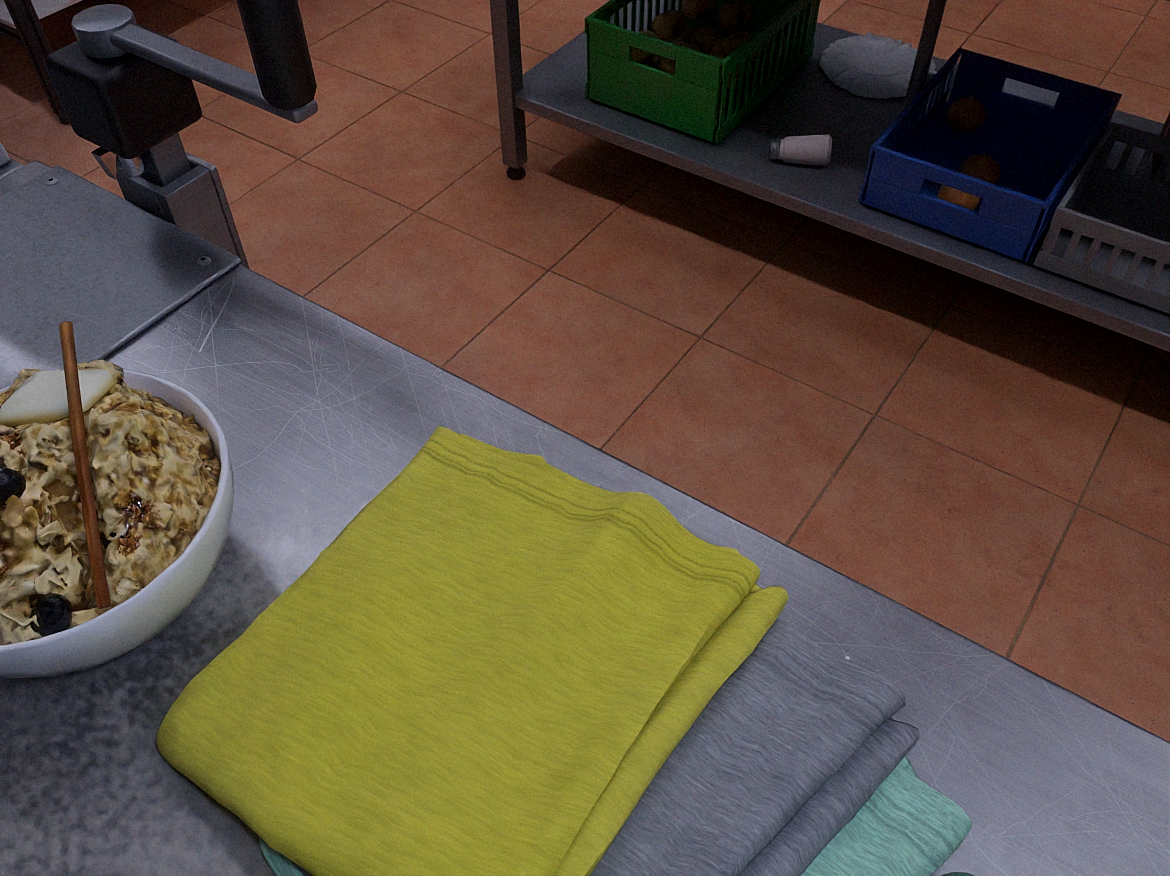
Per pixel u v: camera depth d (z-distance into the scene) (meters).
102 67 0.540
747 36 1.953
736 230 2.067
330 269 1.994
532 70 2.103
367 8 2.717
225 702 0.380
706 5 2.070
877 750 0.365
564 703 0.372
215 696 0.384
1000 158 1.860
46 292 0.566
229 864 0.363
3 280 0.573
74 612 0.361
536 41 2.592
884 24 2.638
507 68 1.992
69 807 0.377
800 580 0.441
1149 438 1.687
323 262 2.009
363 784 0.346
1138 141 1.732
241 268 0.585
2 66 2.528
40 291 0.566
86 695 0.407
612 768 0.348
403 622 0.399
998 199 1.624
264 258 2.018
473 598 0.406
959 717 0.398
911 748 0.371
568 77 2.083
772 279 1.964
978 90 1.933
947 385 1.772
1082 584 1.499
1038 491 1.615
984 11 2.681
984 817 0.372
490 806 0.344
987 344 1.839
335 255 2.023
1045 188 1.797
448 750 0.354
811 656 0.392
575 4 2.724
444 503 0.451
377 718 0.366
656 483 0.477
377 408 0.511
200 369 0.530
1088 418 1.718
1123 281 1.590
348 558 0.433
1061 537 1.558
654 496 0.472
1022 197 1.599
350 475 0.482
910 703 0.403
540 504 0.446
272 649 0.398
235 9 2.720
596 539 0.415
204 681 0.391
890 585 1.500
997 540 1.552
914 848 0.347
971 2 2.715
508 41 1.948
